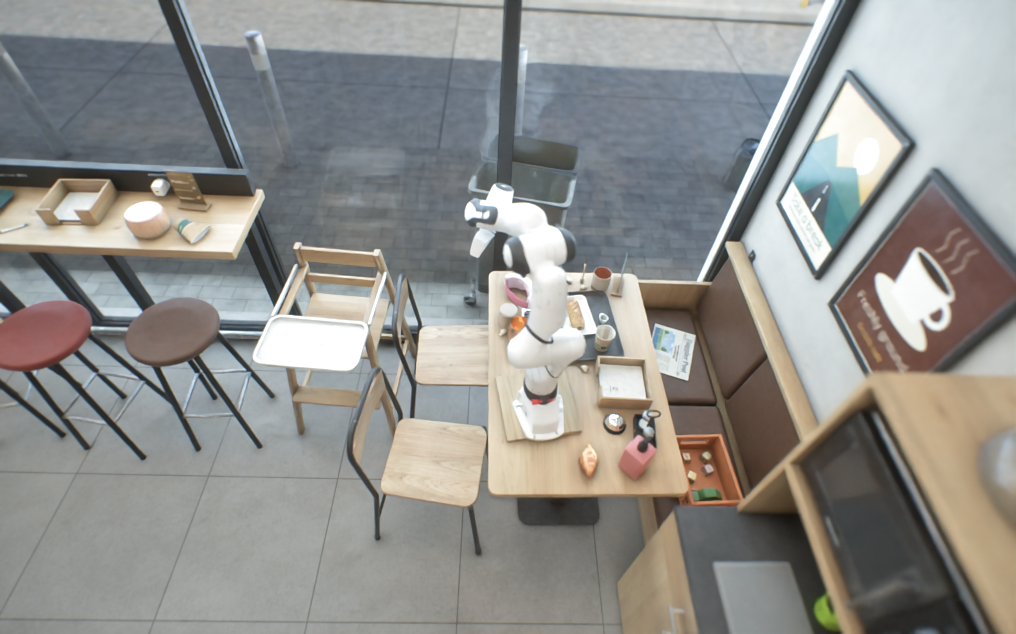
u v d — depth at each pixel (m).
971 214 1.254
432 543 2.350
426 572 2.272
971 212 1.257
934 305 1.358
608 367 2.074
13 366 1.950
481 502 2.481
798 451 1.262
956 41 1.335
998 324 1.185
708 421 2.307
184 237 1.995
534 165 3.030
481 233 2.030
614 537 2.411
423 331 2.536
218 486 2.460
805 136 1.966
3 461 2.479
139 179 2.103
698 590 1.411
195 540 2.303
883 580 1.020
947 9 1.365
